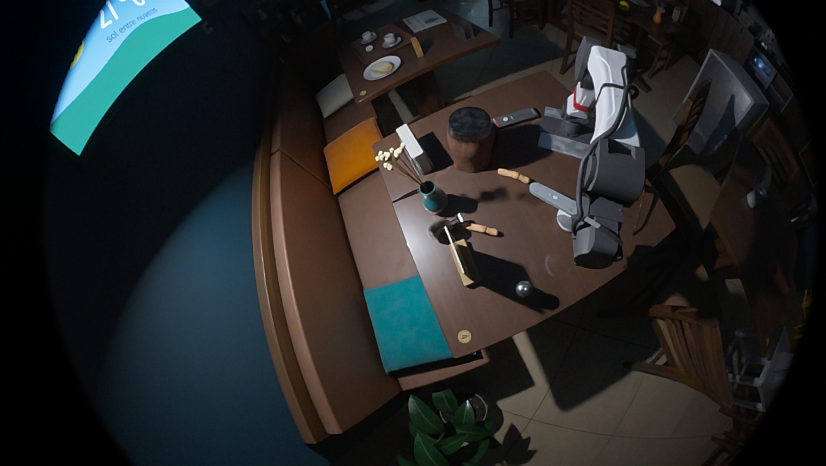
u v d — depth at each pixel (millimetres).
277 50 1365
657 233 505
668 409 648
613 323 1026
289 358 512
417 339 780
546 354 1087
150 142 321
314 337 587
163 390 164
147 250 273
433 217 711
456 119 592
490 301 590
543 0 1729
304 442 389
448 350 759
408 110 1935
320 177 1142
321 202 1044
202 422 200
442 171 756
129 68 164
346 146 1186
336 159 1181
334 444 469
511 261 610
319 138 1349
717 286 791
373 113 1377
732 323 623
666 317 507
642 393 789
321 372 526
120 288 170
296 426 414
